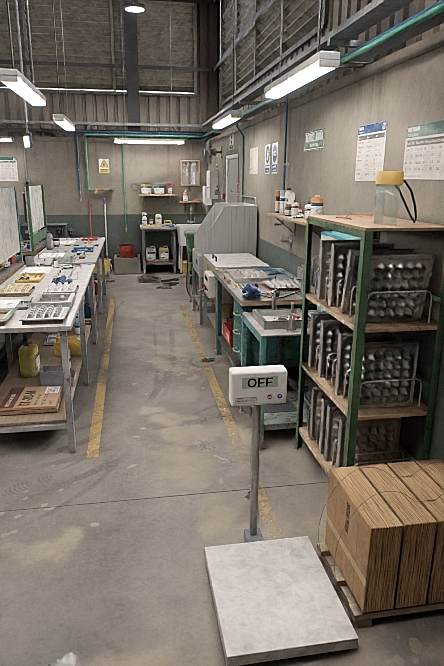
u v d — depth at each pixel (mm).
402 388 2717
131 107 9514
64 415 3482
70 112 9589
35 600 2240
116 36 9441
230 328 5303
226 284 4474
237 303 4260
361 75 3345
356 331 2489
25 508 2864
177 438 3649
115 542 2603
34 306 3417
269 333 3357
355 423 2616
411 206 2825
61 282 4399
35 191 6775
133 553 2528
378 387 2669
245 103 6373
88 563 2460
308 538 2525
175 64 9711
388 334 2809
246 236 6228
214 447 3531
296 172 4743
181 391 4451
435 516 2062
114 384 4590
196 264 6506
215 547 2459
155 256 10039
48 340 4919
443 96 2497
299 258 4758
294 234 4846
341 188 3750
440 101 2523
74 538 2629
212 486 3084
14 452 3445
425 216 2694
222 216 6118
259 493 3018
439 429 2646
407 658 1980
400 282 2520
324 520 2783
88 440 3611
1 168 9419
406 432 2975
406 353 2663
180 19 9458
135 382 4639
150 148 9752
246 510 2863
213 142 9265
